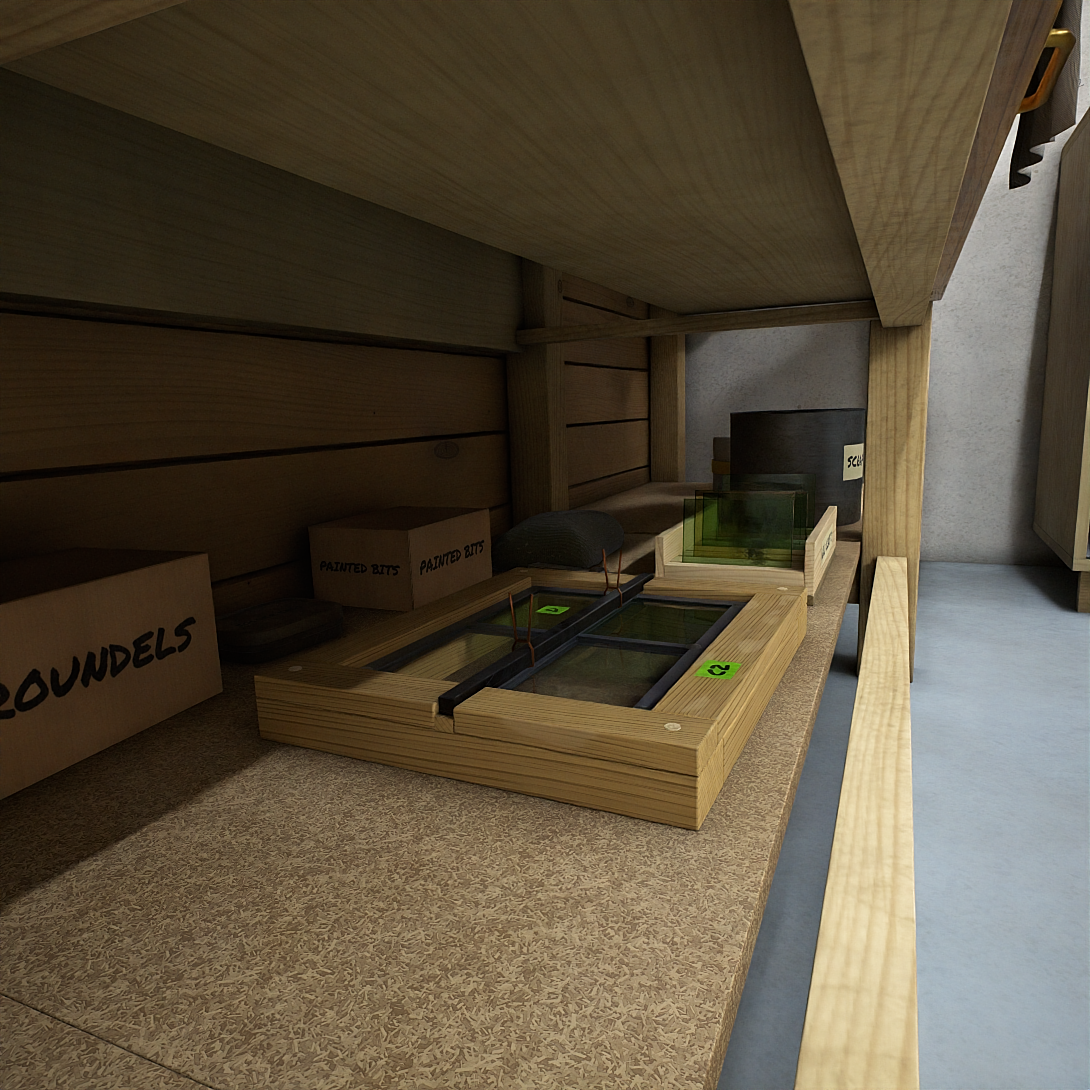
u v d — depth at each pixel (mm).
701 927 283
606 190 434
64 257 528
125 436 620
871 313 948
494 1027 241
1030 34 249
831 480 1141
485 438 1157
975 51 195
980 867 627
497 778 390
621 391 1707
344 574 770
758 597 595
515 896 305
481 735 390
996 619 1310
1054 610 1351
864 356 1773
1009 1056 447
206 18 233
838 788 761
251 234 677
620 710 384
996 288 1646
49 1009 255
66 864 338
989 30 184
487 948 276
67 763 433
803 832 686
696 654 489
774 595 599
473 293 1028
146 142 581
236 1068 229
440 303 957
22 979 269
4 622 397
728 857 326
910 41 189
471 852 337
